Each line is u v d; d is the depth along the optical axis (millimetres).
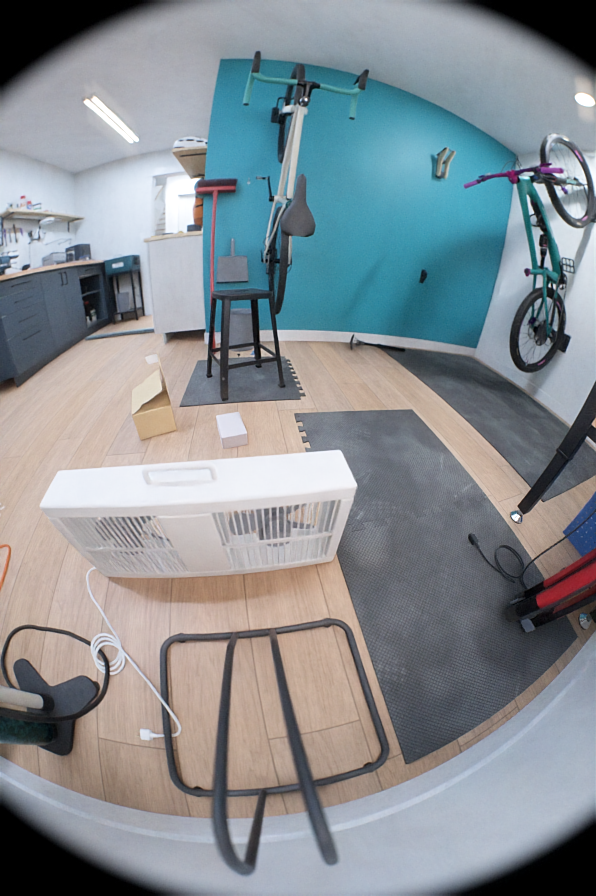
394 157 1157
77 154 968
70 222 1733
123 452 852
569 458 529
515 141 806
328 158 1146
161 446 901
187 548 457
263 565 566
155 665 362
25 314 1163
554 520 729
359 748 272
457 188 1330
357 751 267
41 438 852
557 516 744
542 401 1729
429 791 146
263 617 492
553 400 1614
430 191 1360
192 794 152
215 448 921
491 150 1017
